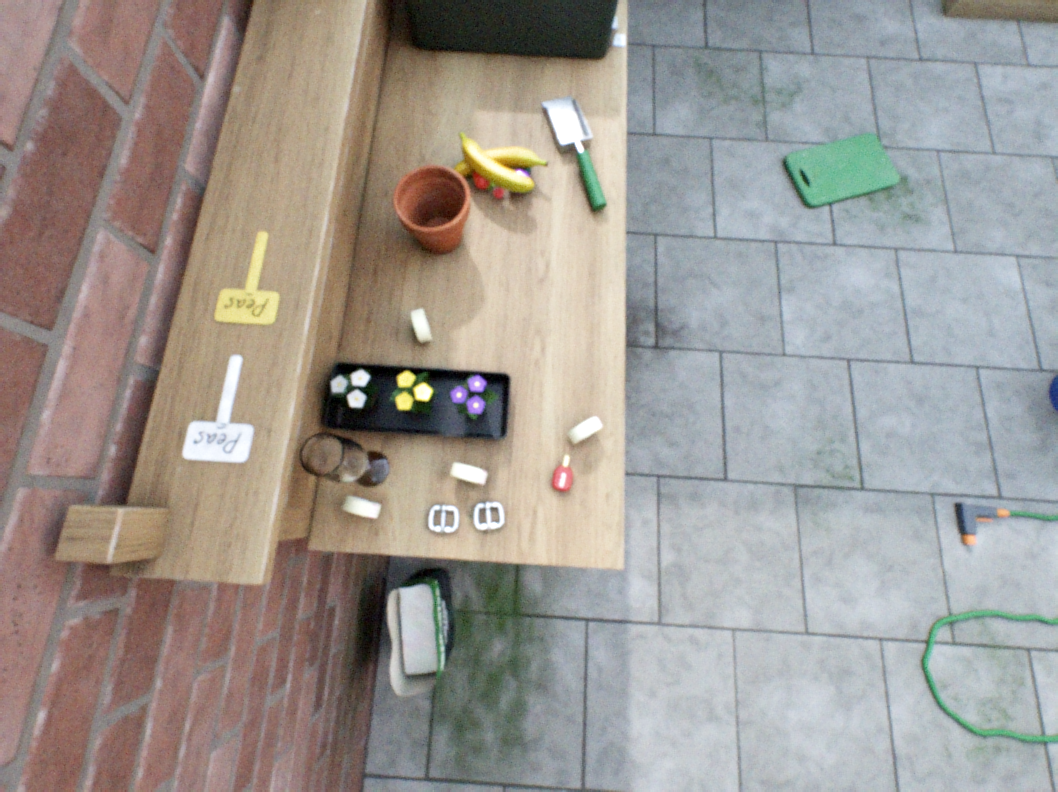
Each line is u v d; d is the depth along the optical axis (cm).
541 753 143.3
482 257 88.3
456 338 84.4
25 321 37.5
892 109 201.4
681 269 182.7
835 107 201.4
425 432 79.8
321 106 56.5
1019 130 199.1
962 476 164.0
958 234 186.9
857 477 163.8
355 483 78.2
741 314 178.2
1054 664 149.9
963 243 186.0
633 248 184.7
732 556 157.2
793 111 200.8
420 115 96.0
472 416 72.9
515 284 87.0
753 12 213.9
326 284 76.9
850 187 188.6
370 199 91.2
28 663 39.1
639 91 202.9
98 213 43.3
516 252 88.6
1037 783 142.0
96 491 44.9
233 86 57.2
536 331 84.8
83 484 43.5
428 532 76.3
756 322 177.4
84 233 42.0
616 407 81.5
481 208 90.8
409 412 80.8
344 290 84.8
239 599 70.2
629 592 154.4
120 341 46.2
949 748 144.2
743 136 197.6
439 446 79.7
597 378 82.7
